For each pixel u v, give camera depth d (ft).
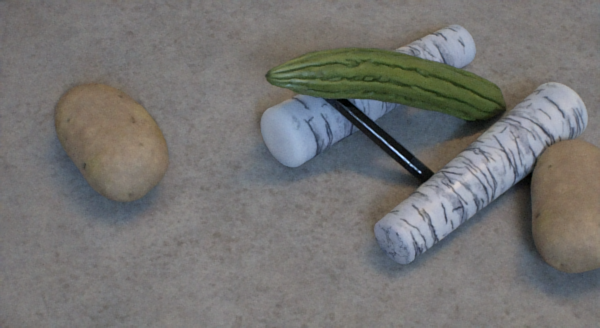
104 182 2.132
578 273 2.139
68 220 2.201
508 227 2.218
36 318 2.031
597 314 2.071
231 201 2.248
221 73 2.526
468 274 2.130
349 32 2.644
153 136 2.181
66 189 2.260
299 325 2.035
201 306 2.060
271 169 2.315
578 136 2.410
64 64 2.534
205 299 2.071
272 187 2.279
